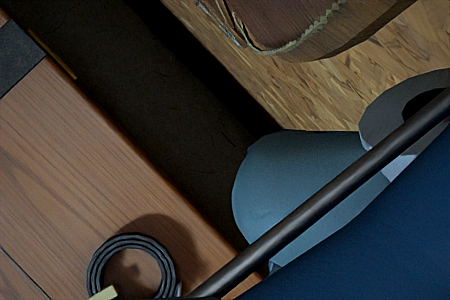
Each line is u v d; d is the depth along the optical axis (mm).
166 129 1455
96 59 1452
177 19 1098
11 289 938
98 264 920
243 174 161
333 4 135
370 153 86
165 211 953
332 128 819
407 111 152
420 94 155
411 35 441
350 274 76
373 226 80
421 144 143
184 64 1461
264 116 1149
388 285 75
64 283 942
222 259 955
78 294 943
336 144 154
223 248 955
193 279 952
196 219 954
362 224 82
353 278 76
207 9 702
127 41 1457
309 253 83
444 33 402
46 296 940
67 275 943
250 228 159
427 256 76
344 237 81
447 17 385
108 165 950
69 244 944
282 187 154
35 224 943
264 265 1457
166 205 953
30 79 948
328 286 76
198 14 934
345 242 80
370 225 81
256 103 1113
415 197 80
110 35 1455
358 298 75
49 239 943
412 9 412
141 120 1453
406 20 430
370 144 148
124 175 951
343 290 75
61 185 946
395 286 75
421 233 77
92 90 1450
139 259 949
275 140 161
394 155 86
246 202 158
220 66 1116
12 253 940
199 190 1455
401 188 82
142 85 1455
